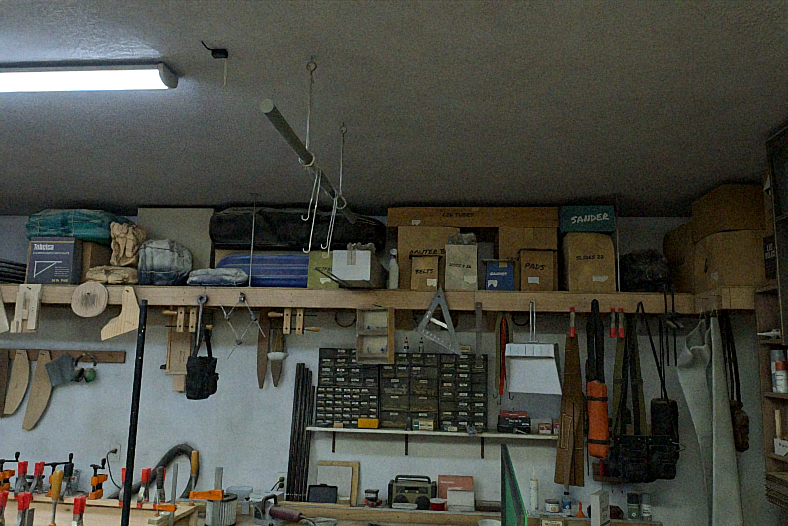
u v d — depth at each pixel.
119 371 4.305
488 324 4.061
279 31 1.859
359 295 3.609
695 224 3.477
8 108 2.512
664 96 2.249
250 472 4.111
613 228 3.513
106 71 2.078
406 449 4.029
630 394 3.960
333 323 4.215
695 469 3.854
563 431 3.510
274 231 3.892
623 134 2.636
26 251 4.513
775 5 1.662
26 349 4.375
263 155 3.033
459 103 2.355
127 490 2.169
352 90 2.262
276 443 4.125
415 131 2.659
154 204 4.112
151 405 4.246
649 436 3.304
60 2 1.731
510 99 2.307
